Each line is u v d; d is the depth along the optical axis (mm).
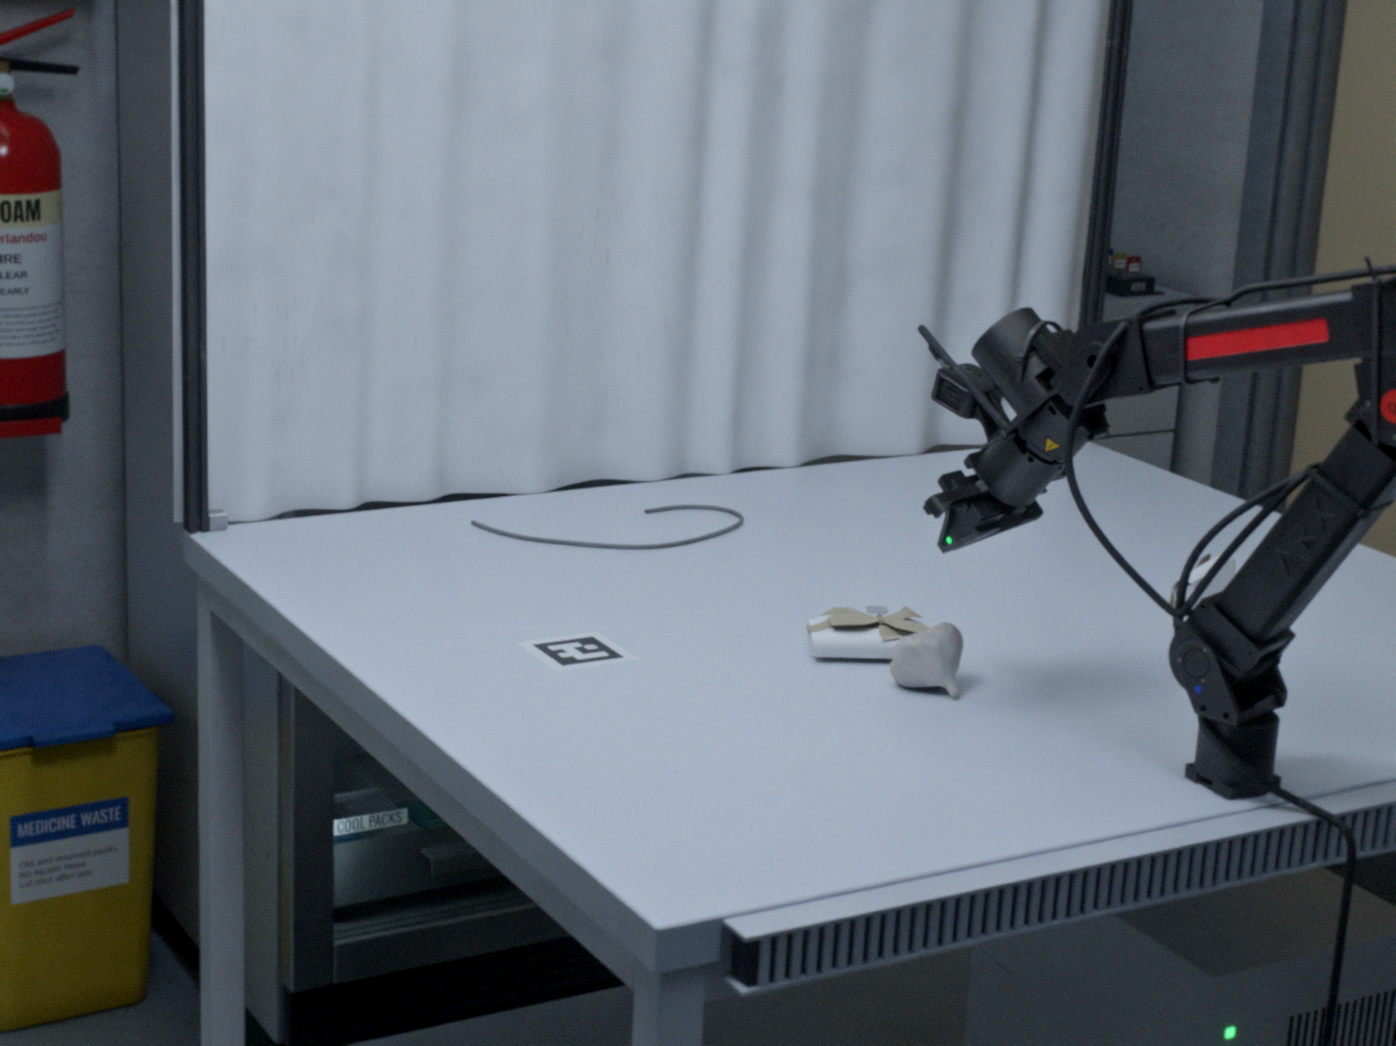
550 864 1738
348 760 3457
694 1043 1657
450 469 2578
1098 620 2278
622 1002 2740
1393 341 1698
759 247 2681
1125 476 2797
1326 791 1895
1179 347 1828
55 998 3088
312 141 2400
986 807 1828
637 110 2564
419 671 2052
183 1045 3061
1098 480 2774
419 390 2519
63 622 3284
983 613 2281
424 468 2544
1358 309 1711
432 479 2554
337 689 2079
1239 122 3349
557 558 2381
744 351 2702
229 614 2344
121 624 3327
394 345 2502
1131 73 3532
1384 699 2106
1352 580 2444
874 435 2826
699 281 2658
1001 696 2065
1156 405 3479
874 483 2712
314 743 2810
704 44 2575
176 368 2390
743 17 2587
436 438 2545
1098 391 1880
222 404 2414
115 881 3081
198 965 3272
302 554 2352
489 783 1825
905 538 2509
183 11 2257
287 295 2425
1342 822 1838
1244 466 3405
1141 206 3542
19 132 2925
